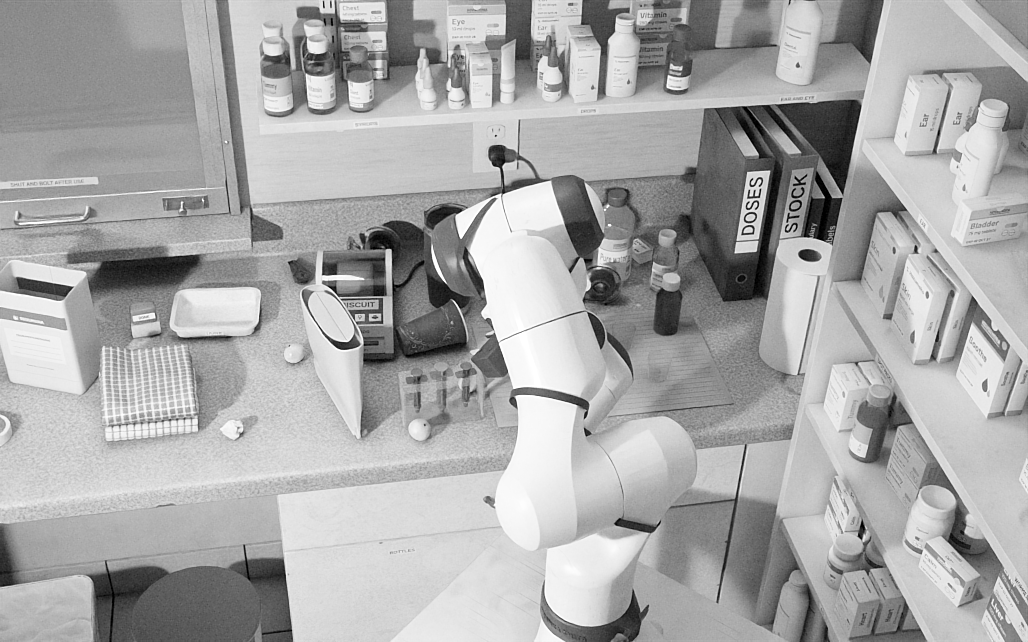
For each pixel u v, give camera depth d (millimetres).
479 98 2214
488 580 1875
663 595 1867
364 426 2142
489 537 2254
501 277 1531
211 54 2234
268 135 2384
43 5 3704
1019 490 1637
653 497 1540
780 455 2272
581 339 1528
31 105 3877
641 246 2551
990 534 1582
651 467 1530
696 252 2576
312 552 2193
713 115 2417
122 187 2492
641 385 2248
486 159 2499
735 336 2371
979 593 1822
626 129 2524
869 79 1783
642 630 1688
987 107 1611
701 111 2533
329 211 2481
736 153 2308
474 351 2171
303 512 2133
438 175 2505
